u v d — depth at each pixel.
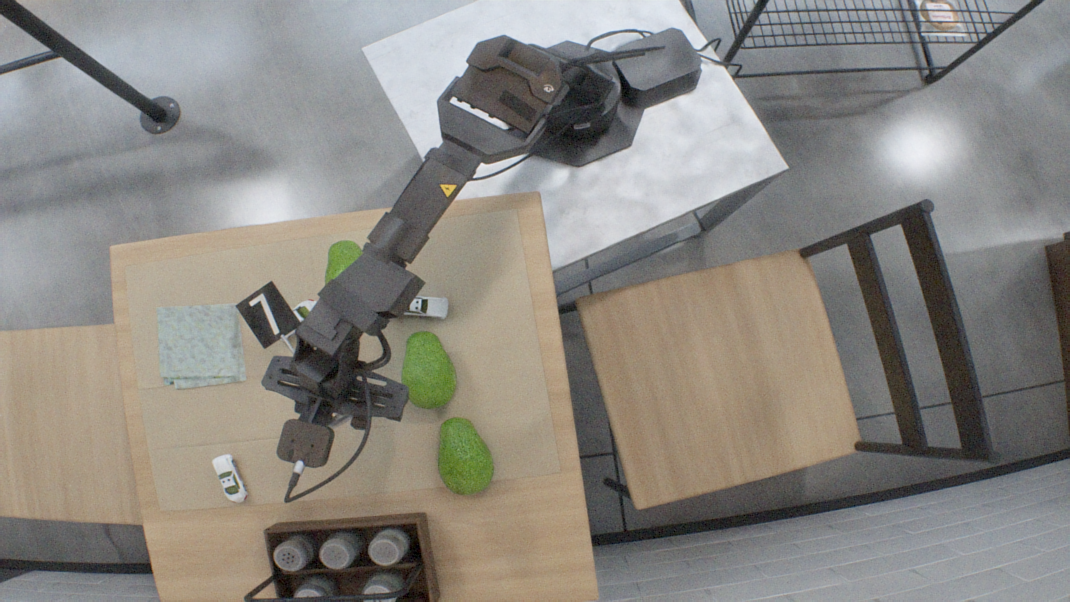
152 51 1.877
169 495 1.031
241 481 1.023
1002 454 1.775
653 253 1.702
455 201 1.074
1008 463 1.770
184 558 1.022
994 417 1.784
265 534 0.974
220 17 1.886
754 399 1.334
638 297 1.352
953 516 1.412
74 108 1.863
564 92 0.793
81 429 1.326
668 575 1.358
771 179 1.238
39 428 1.325
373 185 1.839
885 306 1.136
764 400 1.334
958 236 1.830
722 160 1.191
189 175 1.843
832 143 1.852
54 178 1.844
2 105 1.866
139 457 1.037
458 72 1.205
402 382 1.002
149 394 1.045
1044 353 1.800
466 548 1.026
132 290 1.060
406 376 0.993
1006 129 1.859
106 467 1.319
